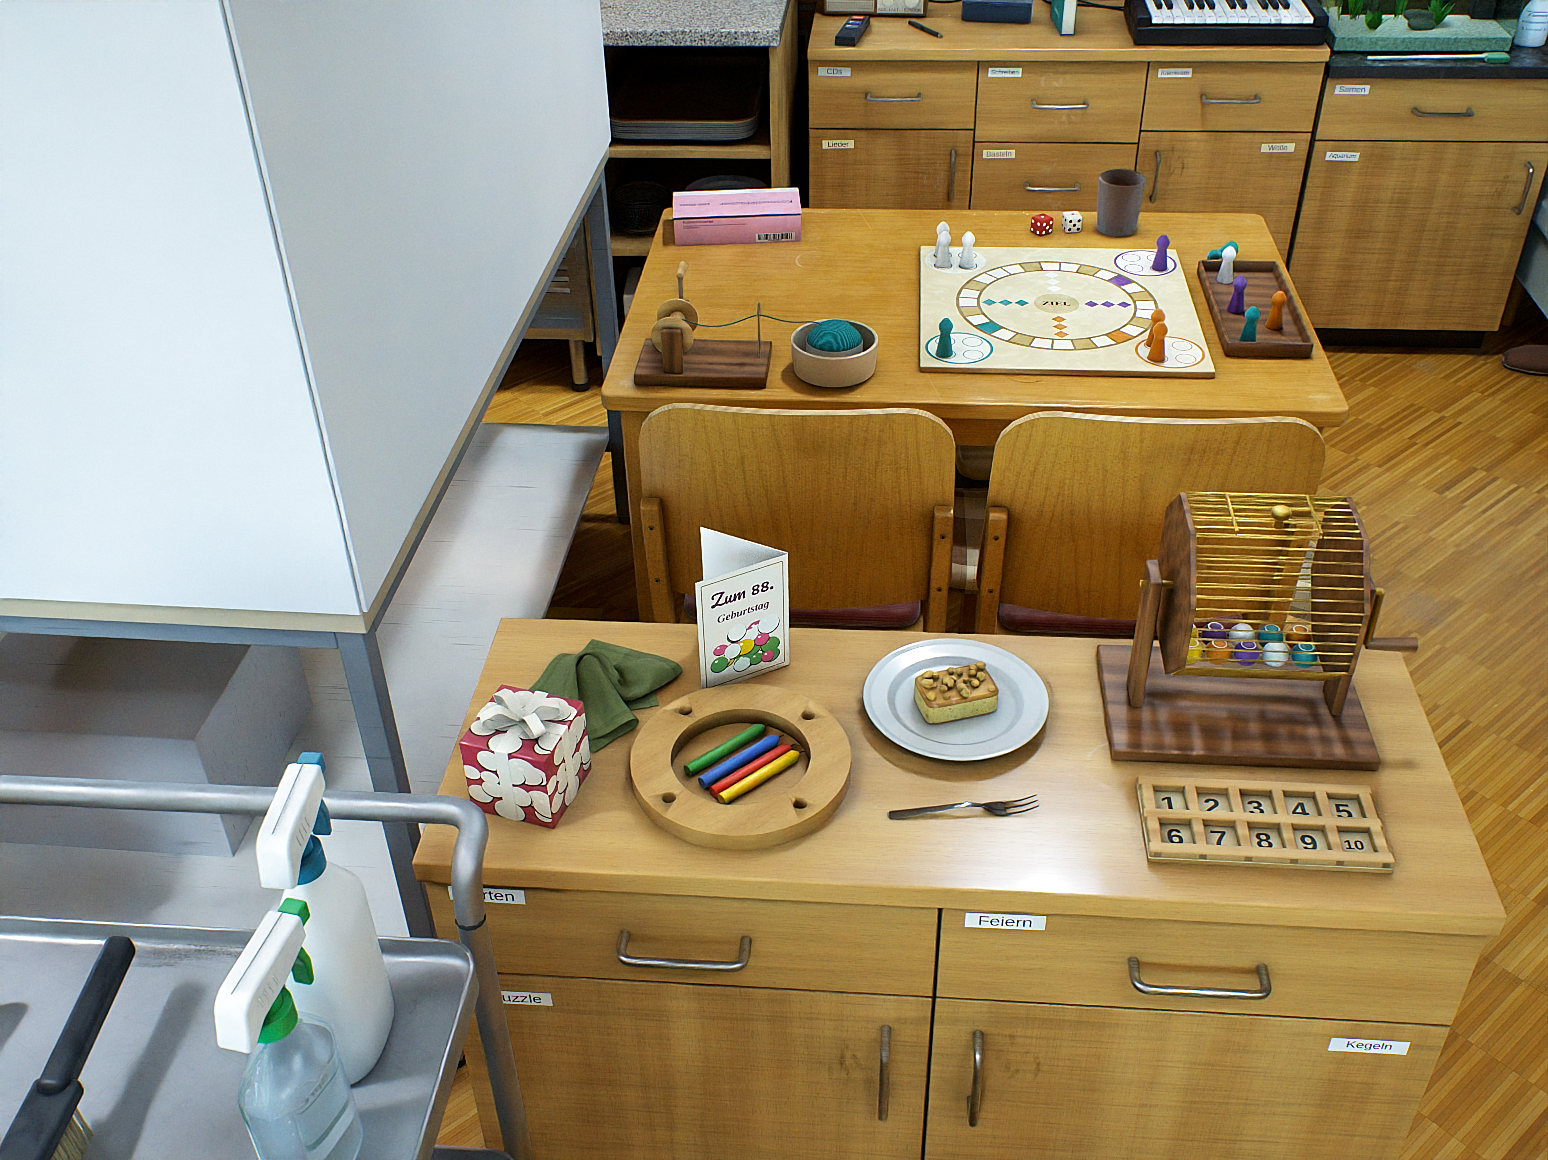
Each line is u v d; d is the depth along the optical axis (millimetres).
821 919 1437
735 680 1614
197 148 1344
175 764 2100
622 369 2314
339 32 1506
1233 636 1513
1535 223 3607
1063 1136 1612
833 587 2123
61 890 2164
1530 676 2810
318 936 1067
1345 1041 1477
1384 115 3447
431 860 1419
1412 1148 2035
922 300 2453
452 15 1856
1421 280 3676
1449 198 3549
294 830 1024
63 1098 1078
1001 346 2319
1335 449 3467
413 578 2758
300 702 2425
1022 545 2060
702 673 1585
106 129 1343
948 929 1430
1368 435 3513
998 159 3575
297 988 1077
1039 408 2200
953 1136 1629
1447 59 3396
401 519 1754
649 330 2417
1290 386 2222
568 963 1510
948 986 1480
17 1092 1154
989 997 1485
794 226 2663
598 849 1425
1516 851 2461
